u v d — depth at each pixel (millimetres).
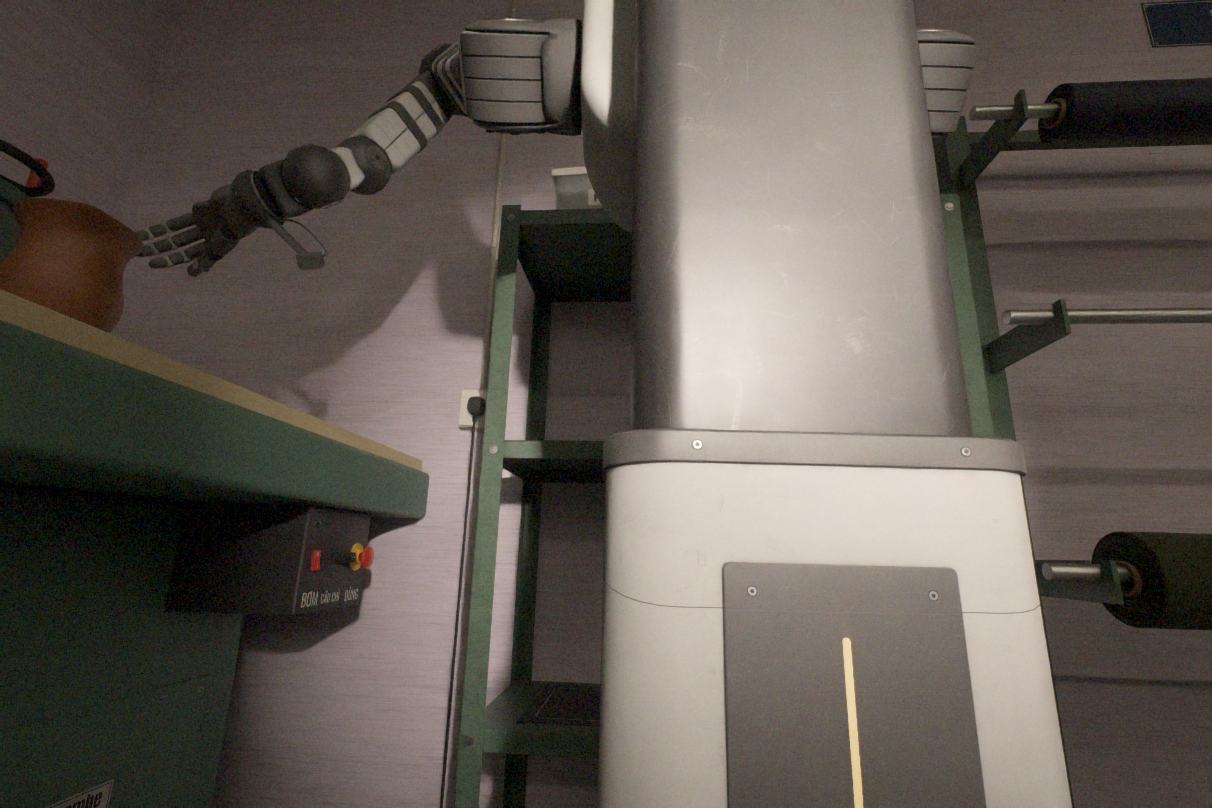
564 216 1012
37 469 527
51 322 475
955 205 955
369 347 1354
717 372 290
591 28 490
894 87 336
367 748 1132
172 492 735
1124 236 1276
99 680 763
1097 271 1260
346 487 905
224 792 1132
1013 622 248
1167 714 1040
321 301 1396
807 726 235
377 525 1244
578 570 1186
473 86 574
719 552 254
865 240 310
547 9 1572
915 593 248
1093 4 1436
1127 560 837
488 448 912
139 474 551
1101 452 1164
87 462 495
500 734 808
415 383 1322
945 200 959
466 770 797
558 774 1094
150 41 1605
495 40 541
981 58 1422
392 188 1463
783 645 242
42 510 691
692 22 346
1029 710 240
